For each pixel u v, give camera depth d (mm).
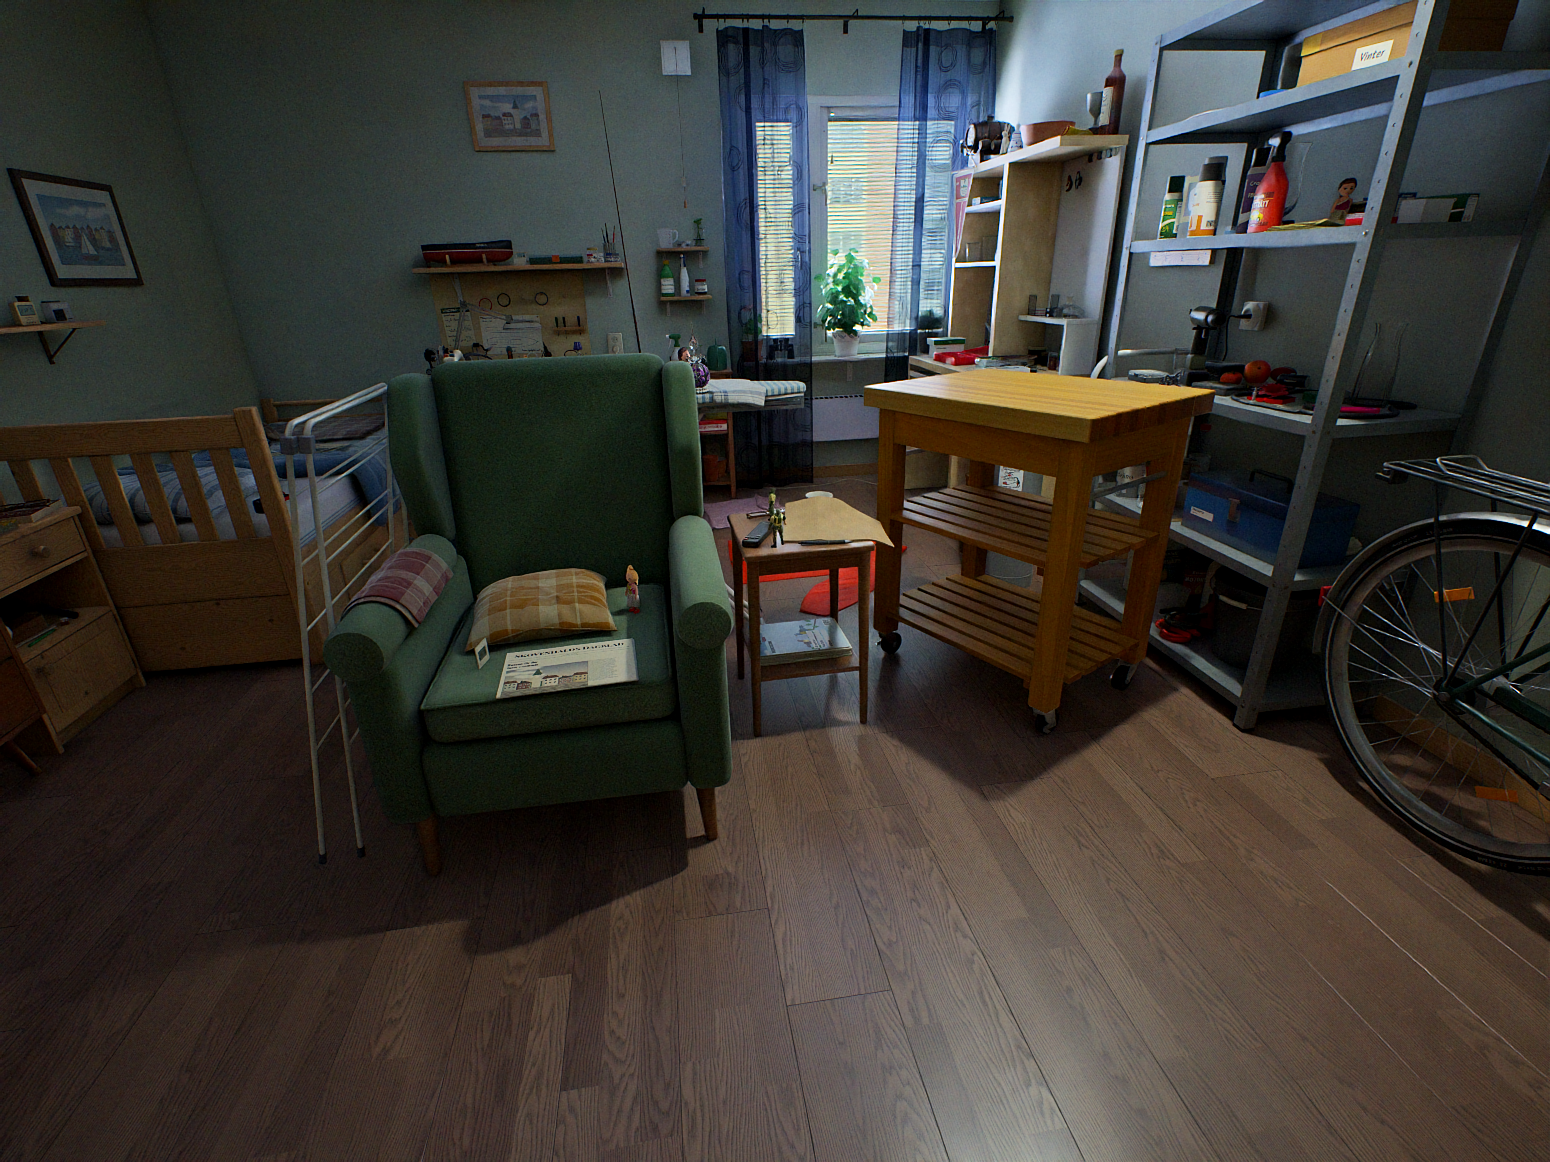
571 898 1568
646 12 3656
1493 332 1680
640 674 1531
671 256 4094
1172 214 2242
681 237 4064
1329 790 1810
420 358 4110
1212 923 1458
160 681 2500
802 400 2362
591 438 1923
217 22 3439
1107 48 3015
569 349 4192
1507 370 1694
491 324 4084
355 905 1568
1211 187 2063
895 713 2182
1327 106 1928
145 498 2293
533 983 1381
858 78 3894
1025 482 2815
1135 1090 1169
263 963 1440
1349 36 1654
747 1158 1096
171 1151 1130
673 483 1871
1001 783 1873
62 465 2224
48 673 2064
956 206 3763
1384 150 1514
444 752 1492
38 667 2069
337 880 1636
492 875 1635
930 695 2268
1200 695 2222
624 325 4196
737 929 1480
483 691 1487
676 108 3829
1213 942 1418
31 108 2695
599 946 1453
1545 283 1608
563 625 1670
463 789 1521
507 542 1957
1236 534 2073
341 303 3952
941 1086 1184
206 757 2084
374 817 1826
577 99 3753
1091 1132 1115
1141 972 1363
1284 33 2144
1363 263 1579
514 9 3577
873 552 3408
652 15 3664
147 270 3244
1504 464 1716
